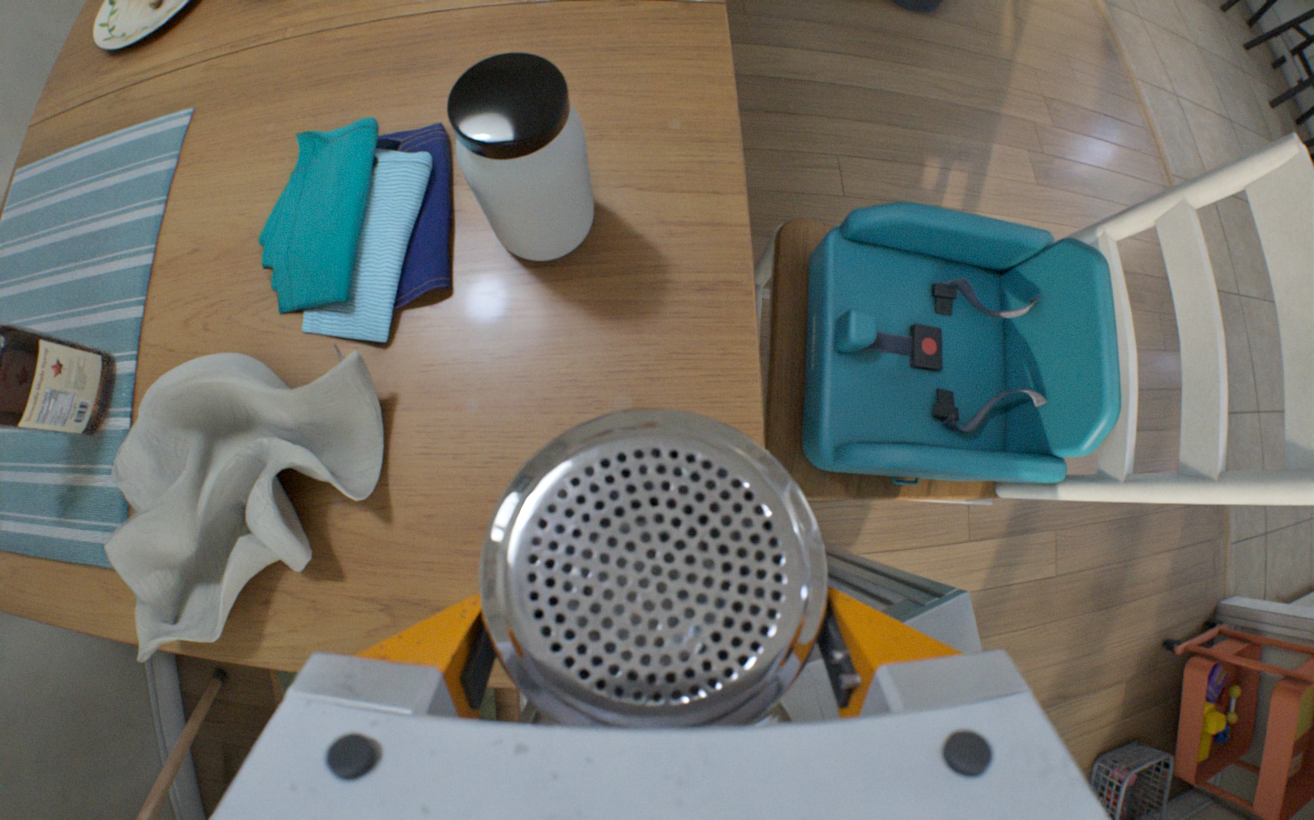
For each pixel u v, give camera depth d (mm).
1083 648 1136
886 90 1282
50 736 581
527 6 405
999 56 1343
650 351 374
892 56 1302
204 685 984
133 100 372
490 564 94
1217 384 387
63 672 655
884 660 81
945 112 1289
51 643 642
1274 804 654
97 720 709
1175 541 1192
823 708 400
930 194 1248
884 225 585
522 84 235
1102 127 1347
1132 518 1188
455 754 51
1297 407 304
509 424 362
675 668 87
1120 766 1016
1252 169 326
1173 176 1357
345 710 55
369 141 336
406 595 343
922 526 1145
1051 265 540
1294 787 706
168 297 353
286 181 372
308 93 382
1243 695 999
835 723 56
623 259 380
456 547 350
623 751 53
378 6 398
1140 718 1123
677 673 87
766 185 1216
